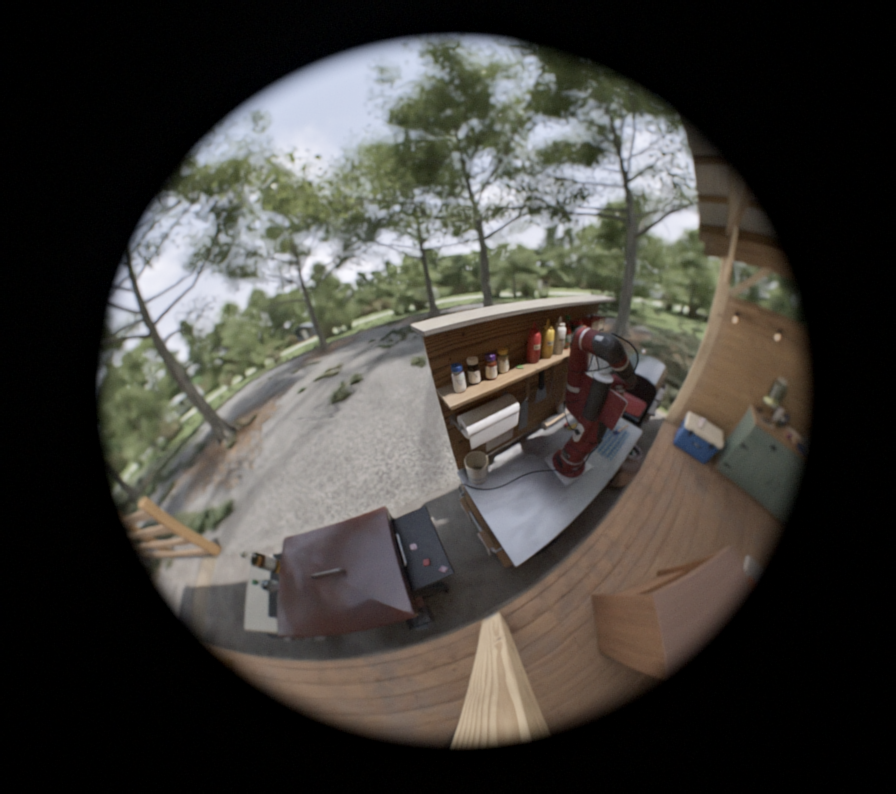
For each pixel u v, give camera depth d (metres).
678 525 0.730
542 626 0.589
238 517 1.303
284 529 1.329
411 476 1.986
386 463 2.195
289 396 4.970
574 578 0.822
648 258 5.754
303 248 8.808
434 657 0.488
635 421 1.021
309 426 3.190
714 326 0.825
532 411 1.094
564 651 0.380
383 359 6.053
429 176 5.713
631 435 0.922
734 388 0.718
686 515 0.746
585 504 0.682
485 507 0.804
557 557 1.008
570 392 0.823
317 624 0.274
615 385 0.750
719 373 0.888
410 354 5.951
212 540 0.838
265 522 1.353
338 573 0.493
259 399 5.571
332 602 0.375
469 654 0.500
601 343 0.524
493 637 0.377
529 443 1.102
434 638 0.618
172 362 1.473
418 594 0.532
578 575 0.830
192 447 2.980
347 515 1.573
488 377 0.672
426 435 2.559
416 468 2.082
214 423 2.723
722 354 0.809
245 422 3.803
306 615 0.293
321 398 4.282
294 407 4.135
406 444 2.457
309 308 9.274
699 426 1.074
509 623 0.665
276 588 0.358
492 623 0.560
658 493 1.073
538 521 0.685
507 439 1.106
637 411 1.069
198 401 2.274
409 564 0.611
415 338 7.893
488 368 0.649
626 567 0.717
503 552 0.748
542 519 0.688
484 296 7.804
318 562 0.521
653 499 1.056
